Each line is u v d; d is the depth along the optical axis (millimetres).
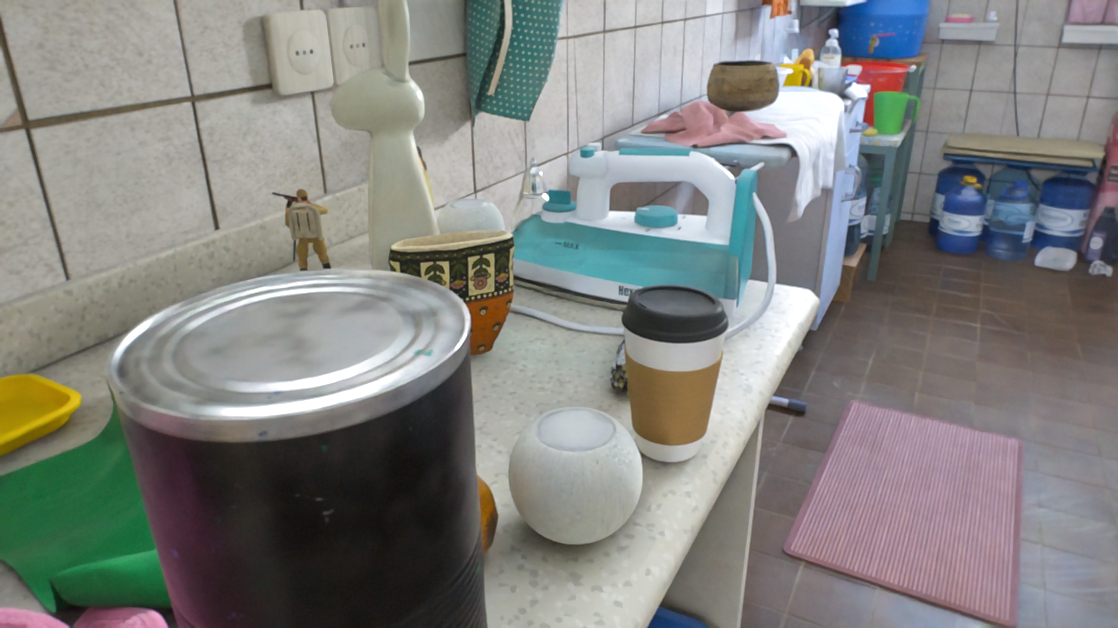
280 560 198
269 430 182
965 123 3663
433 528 219
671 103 1898
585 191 738
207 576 203
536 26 1069
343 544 201
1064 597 1565
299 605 204
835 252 2624
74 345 657
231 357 213
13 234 615
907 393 2332
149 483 201
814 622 1516
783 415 2226
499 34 1063
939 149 3755
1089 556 1673
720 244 708
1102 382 2379
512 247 615
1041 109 3498
